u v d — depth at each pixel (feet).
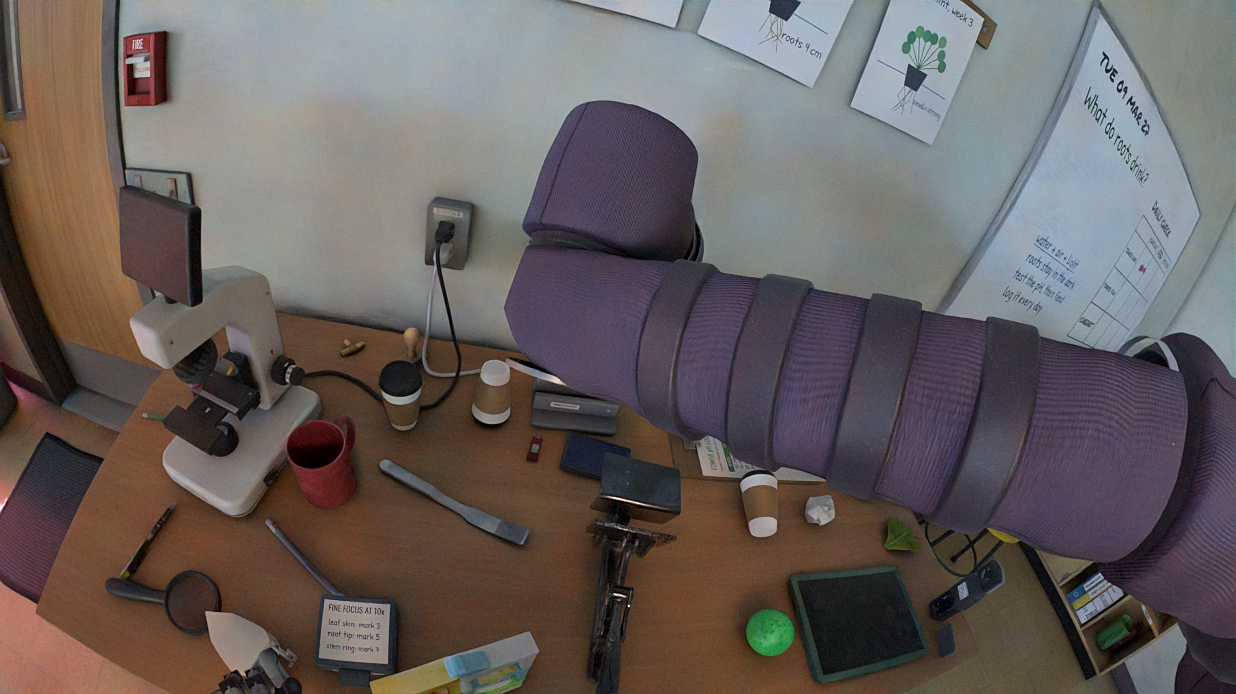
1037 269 3.144
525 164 2.263
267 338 1.602
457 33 1.795
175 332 1.047
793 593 1.949
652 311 0.489
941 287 3.177
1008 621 4.602
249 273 1.421
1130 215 2.878
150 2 1.151
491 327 2.887
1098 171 2.547
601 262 0.570
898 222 2.757
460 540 1.754
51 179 1.639
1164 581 0.188
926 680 1.651
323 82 1.792
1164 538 0.193
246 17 1.458
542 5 1.779
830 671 1.619
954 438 0.314
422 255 2.497
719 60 2.038
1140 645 3.001
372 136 2.023
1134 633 3.455
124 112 1.463
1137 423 0.221
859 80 2.143
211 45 1.474
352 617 1.234
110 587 0.798
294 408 1.785
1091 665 3.661
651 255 0.650
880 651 1.736
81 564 0.781
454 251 2.378
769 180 2.487
